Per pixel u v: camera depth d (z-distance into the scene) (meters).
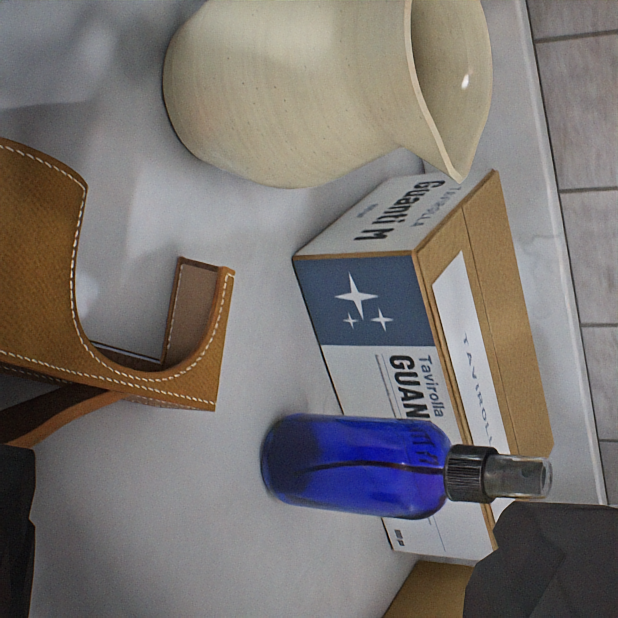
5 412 0.238
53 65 0.268
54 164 0.223
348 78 0.291
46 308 0.221
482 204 0.461
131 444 0.303
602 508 0.070
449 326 0.415
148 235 0.317
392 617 0.478
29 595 0.055
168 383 0.281
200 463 0.341
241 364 0.372
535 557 0.064
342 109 0.298
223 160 0.321
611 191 0.536
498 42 0.500
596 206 0.544
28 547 0.054
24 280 0.211
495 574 0.071
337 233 0.429
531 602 0.065
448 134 0.334
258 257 0.387
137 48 0.309
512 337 0.500
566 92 0.516
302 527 0.411
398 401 0.434
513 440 0.498
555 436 0.621
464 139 0.331
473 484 0.352
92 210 0.288
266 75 0.291
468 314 0.438
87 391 0.259
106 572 0.284
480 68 0.347
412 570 0.521
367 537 0.472
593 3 0.485
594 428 0.622
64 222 0.228
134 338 0.308
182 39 0.311
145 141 0.315
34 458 0.052
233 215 0.369
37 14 0.259
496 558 0.072
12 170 0.209
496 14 0.492
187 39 0.306
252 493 0.374
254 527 0.374
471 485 0.352
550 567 0.064
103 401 0.254
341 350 0.429
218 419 0.354
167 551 0.317
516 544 0.067
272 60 0.290
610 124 0.516
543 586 0.064
